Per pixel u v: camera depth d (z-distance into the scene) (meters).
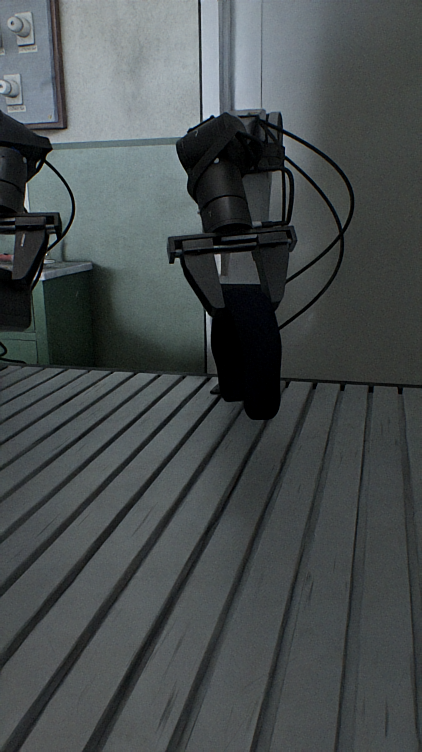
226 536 0.592
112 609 0.489
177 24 1.775
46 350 1.839
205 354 2.026
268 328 0.656
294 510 0.640
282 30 1.779
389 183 1.805
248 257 1.009
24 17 1.828
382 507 0.642
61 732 0.375
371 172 1.810
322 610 0.483
